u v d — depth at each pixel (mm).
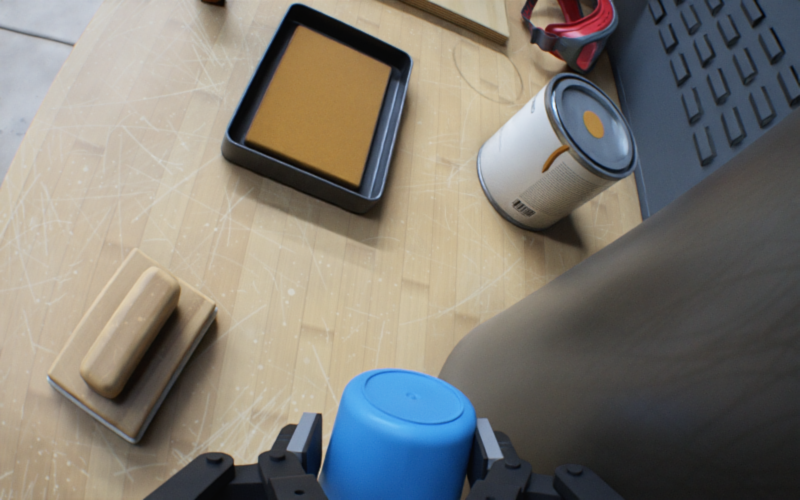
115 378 212
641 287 178
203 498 124
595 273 224
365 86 394
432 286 364
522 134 377
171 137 320
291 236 332
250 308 302
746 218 139
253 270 312
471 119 450
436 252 377
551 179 370
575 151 343
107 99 309
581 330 202
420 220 382
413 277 360
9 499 197
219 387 276
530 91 507
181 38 353
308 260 331
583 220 465
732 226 144
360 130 375
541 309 253
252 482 141
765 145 157
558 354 210
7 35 1202
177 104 331
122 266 257
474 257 391
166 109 326
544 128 356
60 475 217
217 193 321
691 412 131
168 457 248
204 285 295
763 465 102
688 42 488
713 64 449
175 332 257
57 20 1300
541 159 366
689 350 139
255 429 276
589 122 368
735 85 419
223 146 323
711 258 146
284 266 322
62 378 220
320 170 347
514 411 228
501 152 399
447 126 433
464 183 416
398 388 189
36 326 241
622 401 162
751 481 105
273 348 299
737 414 114
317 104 367
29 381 228
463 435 170
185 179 314
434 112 433
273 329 303
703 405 127
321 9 426
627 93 571
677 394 139
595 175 352
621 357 170
